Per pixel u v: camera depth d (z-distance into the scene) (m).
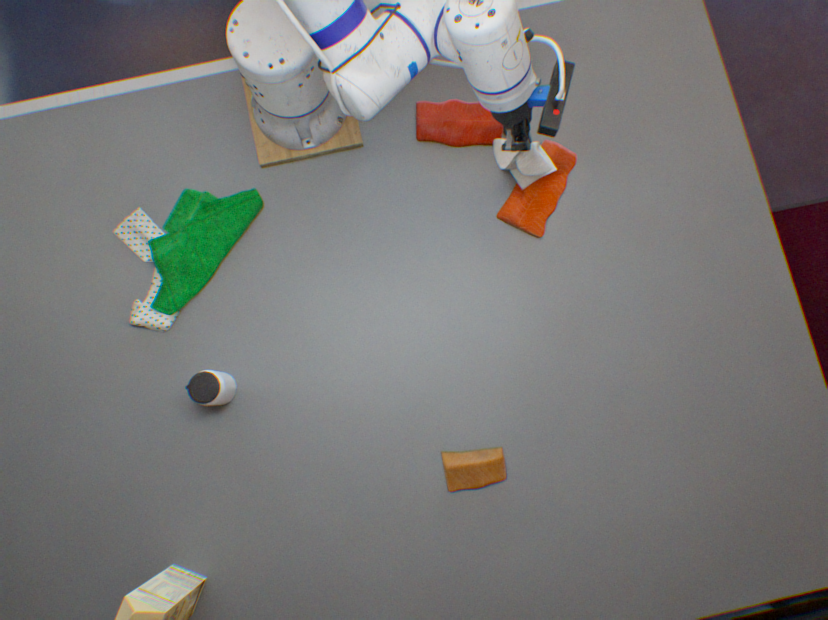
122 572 1.249
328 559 1.251
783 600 1.508
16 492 1.272
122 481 1.274
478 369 1.305
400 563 1.250
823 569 1.246
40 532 1.260
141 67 2.343
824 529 1.257
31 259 1.342
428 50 0.980
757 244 1.343
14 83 2.335
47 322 1.322
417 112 1.376
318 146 1.359
